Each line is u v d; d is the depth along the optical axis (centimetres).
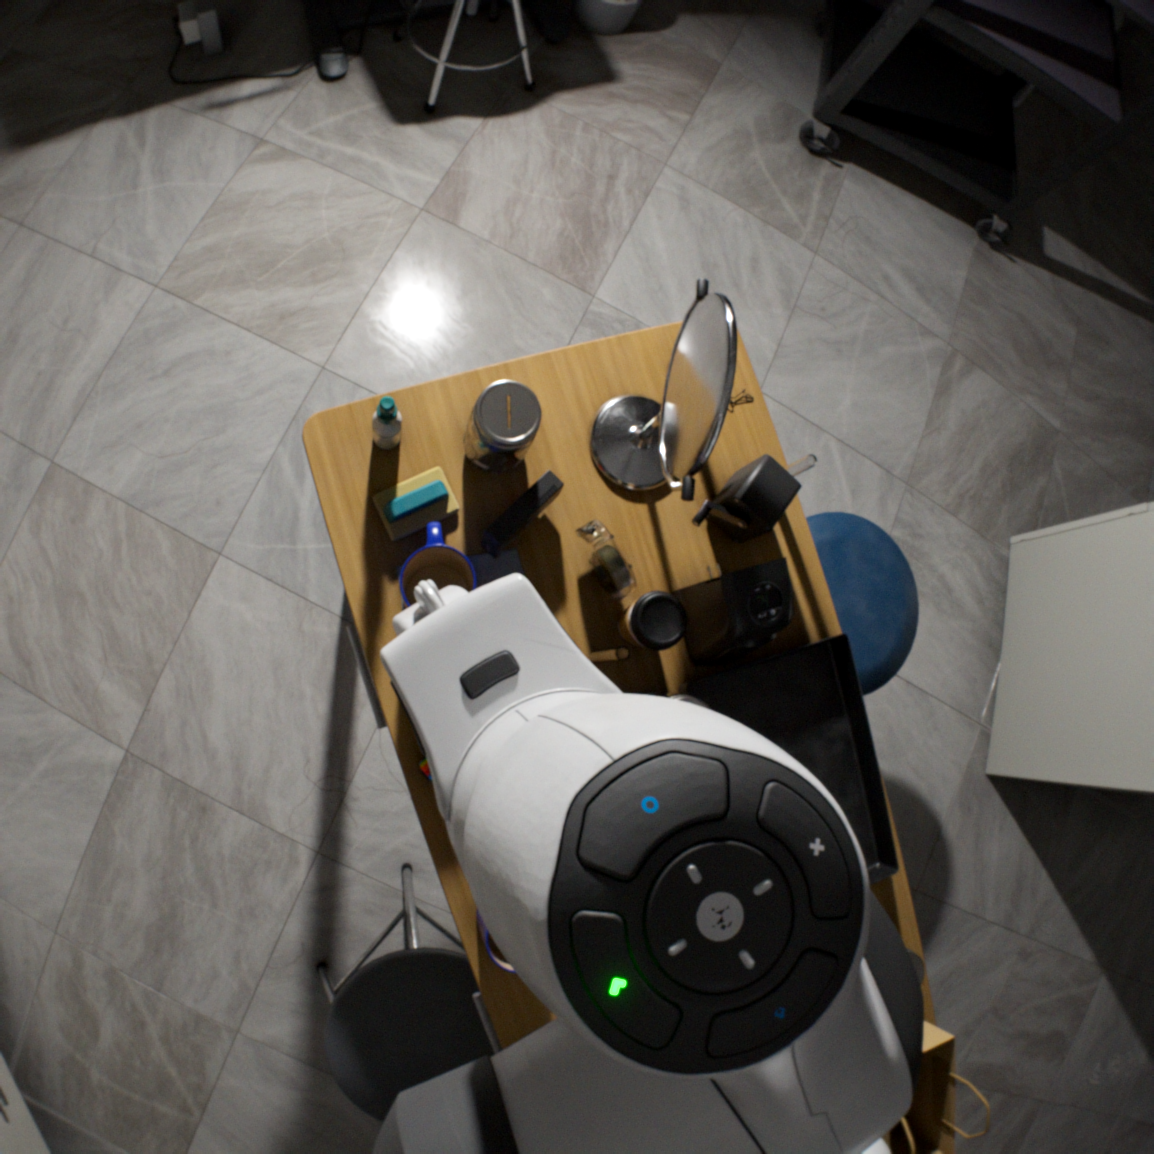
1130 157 239.2
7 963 145.1
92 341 162.5
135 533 161.1
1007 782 195.9
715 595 91.3
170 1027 151.5
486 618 30.5
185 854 156.8
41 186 162.3
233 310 169.5
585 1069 20.5
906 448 198.6
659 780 16.6
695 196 194.4
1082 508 210.2
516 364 102.2
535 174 186.5
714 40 202.3
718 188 196.0
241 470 166.8
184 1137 148.4
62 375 160.5
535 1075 21.0
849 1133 18.9
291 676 164.9
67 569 157.4
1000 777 195.5
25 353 159.0
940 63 196.0
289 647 165.4
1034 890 195.2
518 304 182.1
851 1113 18.7
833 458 193.9
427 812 94.8
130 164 167.3
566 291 184.7
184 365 166.3
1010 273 214.2
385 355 175.1
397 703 95.4
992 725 195.8
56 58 165.1
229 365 168.3
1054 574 182.6
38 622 155.0
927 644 194.2
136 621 159.5
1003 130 197.7
